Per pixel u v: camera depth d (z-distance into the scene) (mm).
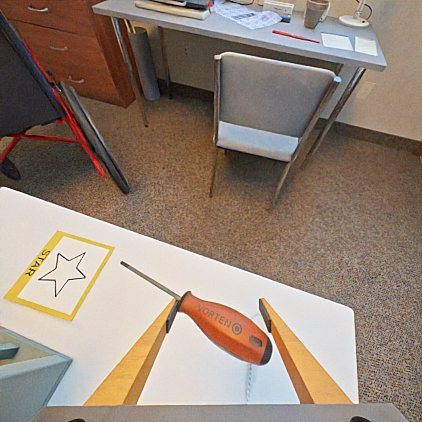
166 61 1611
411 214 1315
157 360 261
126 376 81
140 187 1292
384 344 900
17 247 329
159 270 324
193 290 311
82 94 1784
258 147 909
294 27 1017
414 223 1277
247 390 251
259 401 246
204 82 1756
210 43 1499
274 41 891
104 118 1656
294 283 1022
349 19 1091
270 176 1419
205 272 327
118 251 337
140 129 1609
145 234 1116
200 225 1169
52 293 294
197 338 277
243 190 1334
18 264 315
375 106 1490
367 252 1144
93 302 293
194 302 148
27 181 1260
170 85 1774
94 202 1208
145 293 304
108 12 990
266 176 1417
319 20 1000
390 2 1075
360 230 1222
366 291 1023
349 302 989
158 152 1478
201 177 1372
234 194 1310
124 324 281
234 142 917
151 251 340
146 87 1747
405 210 1330
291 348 98
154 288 309
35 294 292
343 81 1428
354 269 1083
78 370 251
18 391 186
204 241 1116
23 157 1367
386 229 1238
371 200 1358
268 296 313
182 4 958
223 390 249
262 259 1081
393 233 1225
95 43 1331
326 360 273
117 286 307
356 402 251
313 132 1738
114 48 1454
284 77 613
